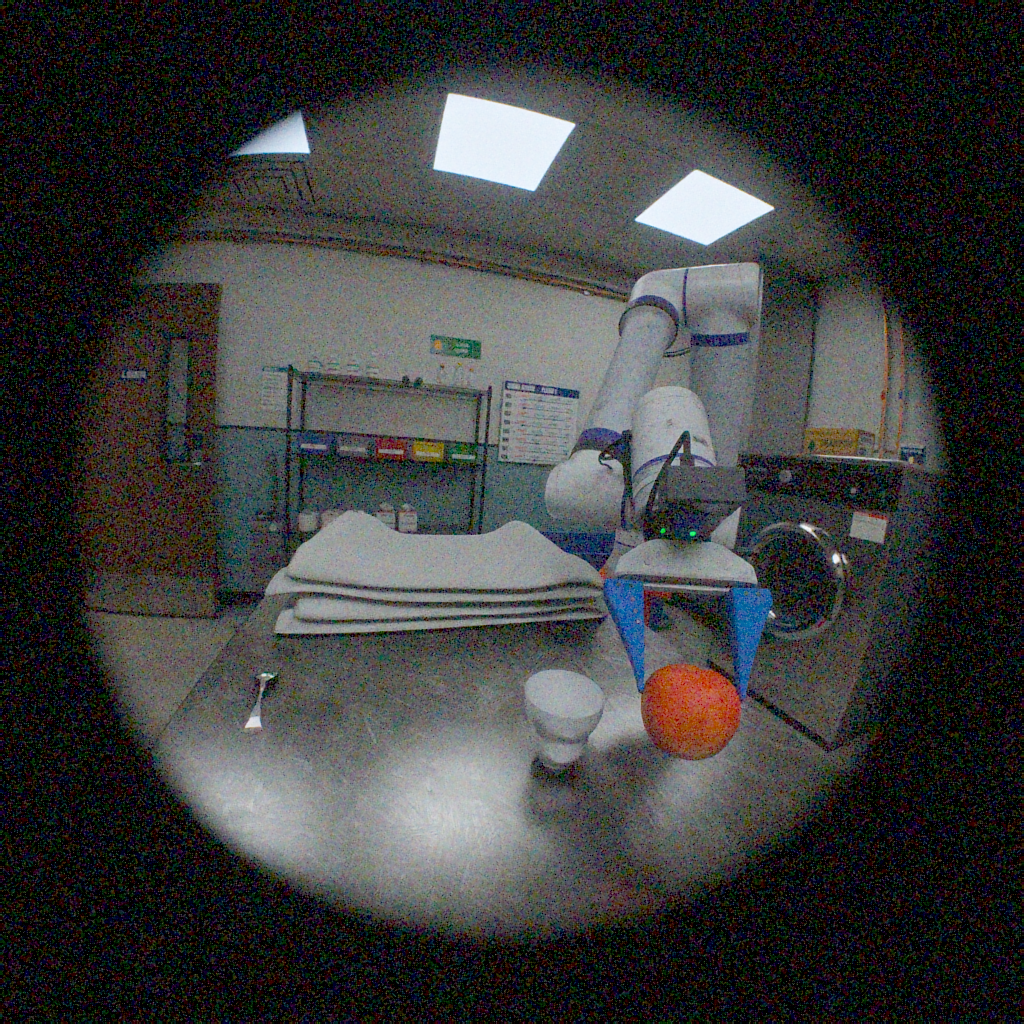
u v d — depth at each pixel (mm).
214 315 2041
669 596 1066
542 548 939
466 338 2689
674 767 394
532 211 2224
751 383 2474
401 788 347
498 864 278
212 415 2138
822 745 1506
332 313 2434
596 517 606
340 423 2560
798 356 2524
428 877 260
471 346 2704
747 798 345
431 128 1555
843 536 1535
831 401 2462
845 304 2301
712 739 278
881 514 1376
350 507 2661
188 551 2201
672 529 392
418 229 2483
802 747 416
